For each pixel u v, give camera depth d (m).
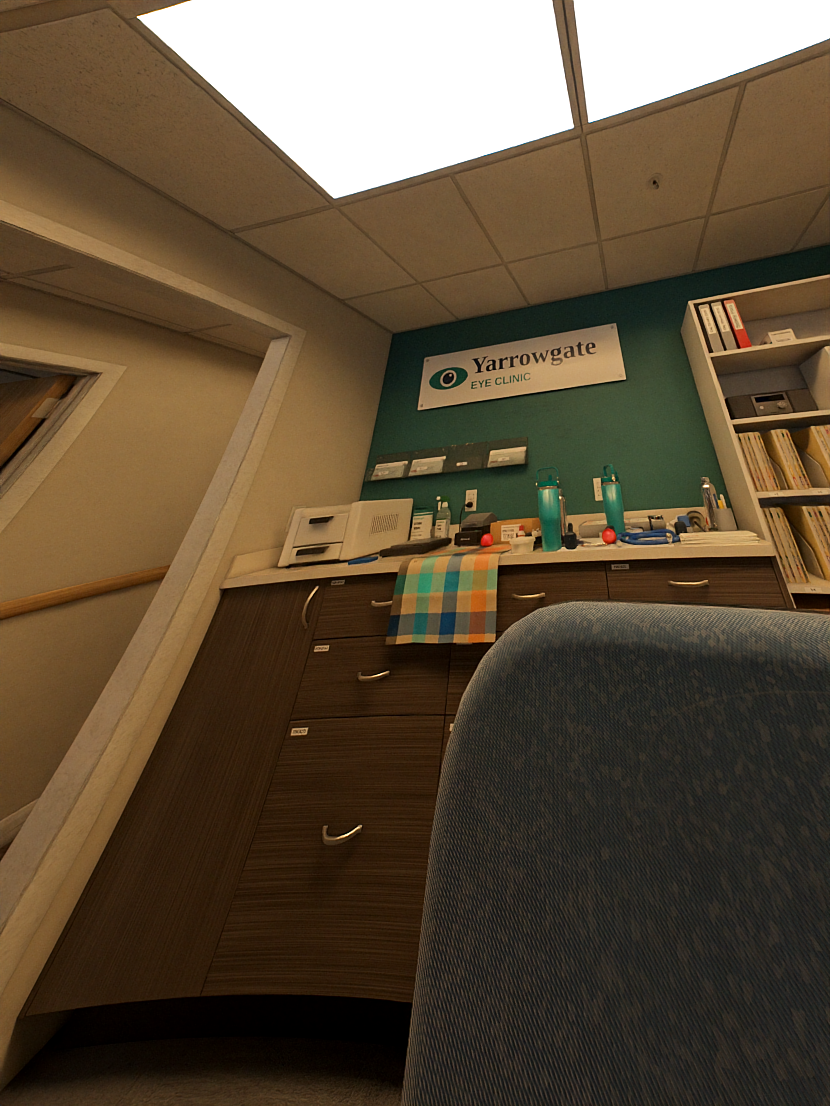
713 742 0.158
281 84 1.071
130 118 1.155
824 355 1.446
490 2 0.928
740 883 0.143
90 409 1.949
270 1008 0.969
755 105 1.224
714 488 1.426
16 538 1.742
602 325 2.102
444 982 0.163
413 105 1.133
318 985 0.901
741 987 0.137
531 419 1.964
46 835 1.061
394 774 0.998
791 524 1.327
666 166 1.411
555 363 2.065
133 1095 0.952
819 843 0.140
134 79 1.064
